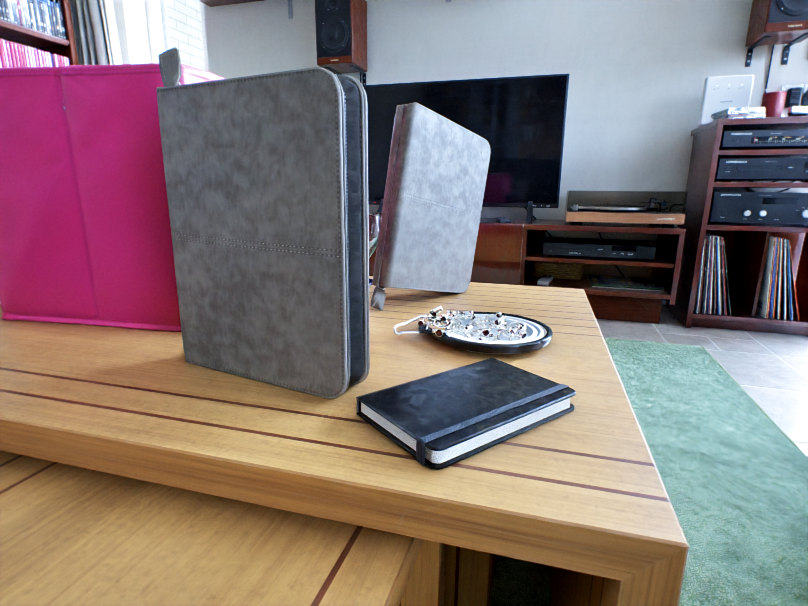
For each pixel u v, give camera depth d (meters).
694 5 1.977
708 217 1.843
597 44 2.111
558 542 0.237
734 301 2.059
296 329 0.366
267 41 2.557
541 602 0.627
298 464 0.280
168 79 0.392
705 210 1.800
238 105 0.347
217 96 0.355
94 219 0.521
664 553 0.223
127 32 2.800
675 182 2.142
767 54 1.943
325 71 0.307
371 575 0.251
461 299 0.703
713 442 1.020
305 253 0.346
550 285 2.039
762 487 0.866
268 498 0.282
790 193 1.718
